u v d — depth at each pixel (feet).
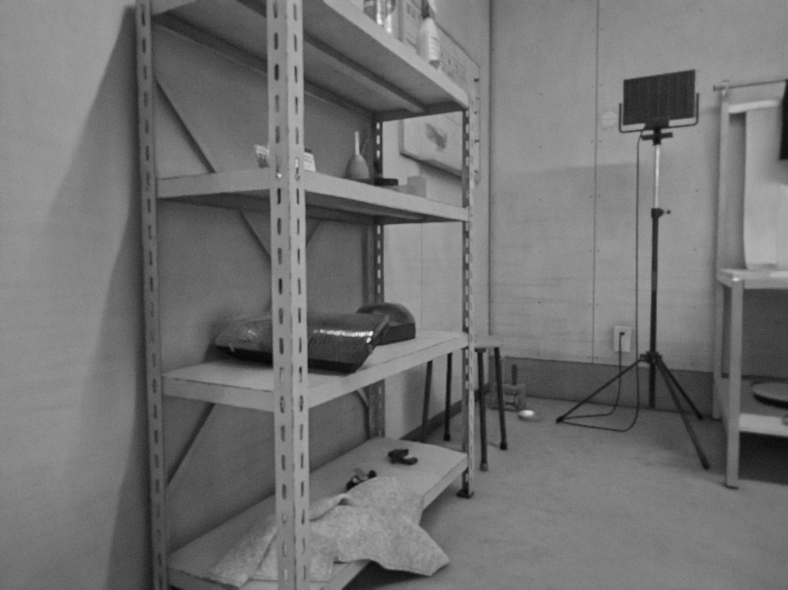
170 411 3.775
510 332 9.897
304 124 5.044
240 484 4.398
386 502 4.439
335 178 3.331
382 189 3.857
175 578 3.517
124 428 3.463
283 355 3.000
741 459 6.653
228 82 4.193
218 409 4.096
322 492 4.672
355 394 5.941
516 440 7.405
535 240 9.605
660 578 4.169
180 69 3.791
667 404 8.775
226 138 4.186
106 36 3.302
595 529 4.936
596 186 9.096
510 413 8.724
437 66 5.082
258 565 3.464
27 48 2.907
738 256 8.225
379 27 3.772
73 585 3.190
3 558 2.853
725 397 7.054
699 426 7.987
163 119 3.676
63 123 3.083
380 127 5.972
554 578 4.177
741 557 4.458
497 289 9.966
